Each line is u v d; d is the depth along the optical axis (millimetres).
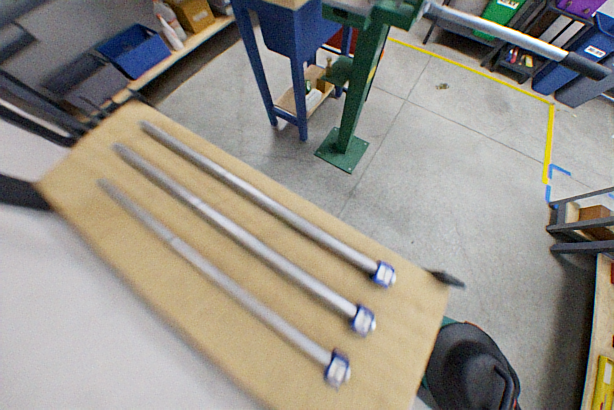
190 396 225
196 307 268
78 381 169
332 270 288
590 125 1499
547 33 1634
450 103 1567
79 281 275
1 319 169
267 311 258
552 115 1530
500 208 1213
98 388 175
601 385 657
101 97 1234
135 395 190
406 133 1442
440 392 590
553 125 1490
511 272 1062
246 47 882
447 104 1562
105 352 211
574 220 1059
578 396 825
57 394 150
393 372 239
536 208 1212
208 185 342
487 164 1341
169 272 286
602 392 643
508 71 1743
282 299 273
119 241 303
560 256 1092
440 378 600
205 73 1703
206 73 1702
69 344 193
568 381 853
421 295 274
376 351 249
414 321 262
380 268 266
